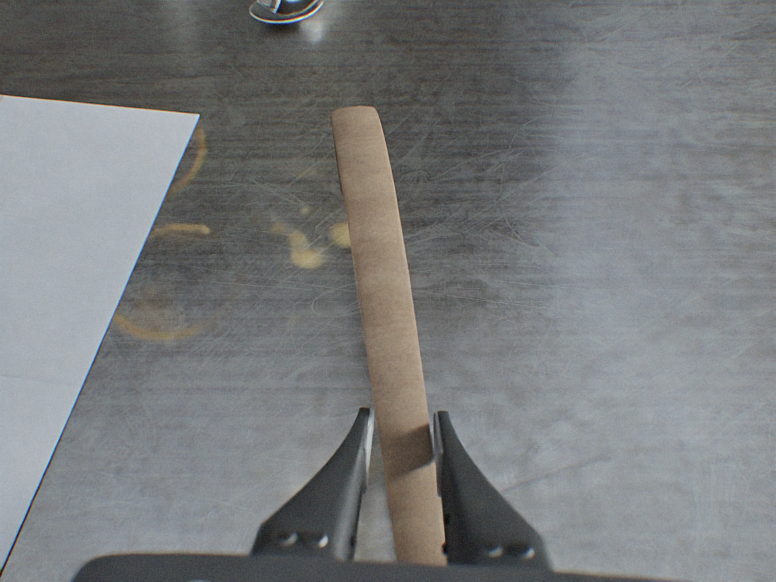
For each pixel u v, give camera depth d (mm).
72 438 216
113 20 345
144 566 99
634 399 220
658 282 247
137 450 213
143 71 321
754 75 312
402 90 310
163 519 201
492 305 242
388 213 200
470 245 258
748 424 215
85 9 351
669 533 196
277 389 225
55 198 274
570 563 192
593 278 248
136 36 337
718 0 346
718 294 243
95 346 234
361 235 197
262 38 334
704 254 254
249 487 206
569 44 327
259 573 97
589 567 191
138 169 283
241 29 339
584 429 215
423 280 249
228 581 95
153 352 233
